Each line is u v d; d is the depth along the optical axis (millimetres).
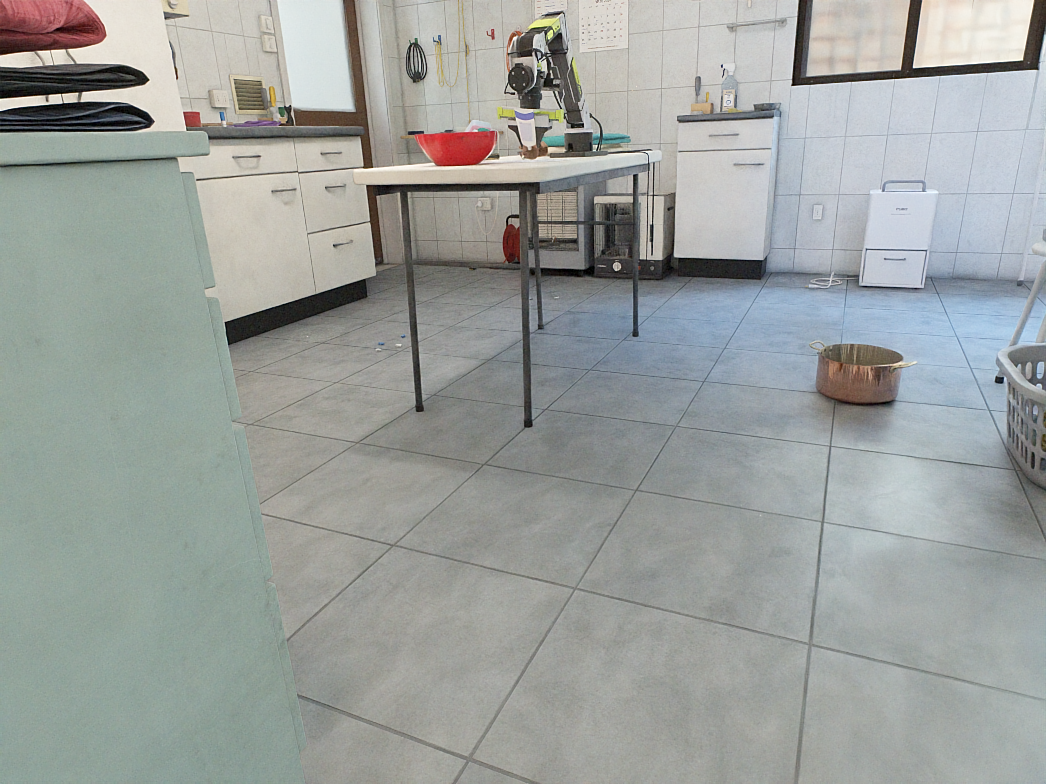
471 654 1146
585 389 2327
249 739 786
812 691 1041
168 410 643
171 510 658
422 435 2017
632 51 4025
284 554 1453
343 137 3478
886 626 1169
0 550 523
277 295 3189
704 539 1441
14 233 508
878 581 1285
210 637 718
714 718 1000
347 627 1223
